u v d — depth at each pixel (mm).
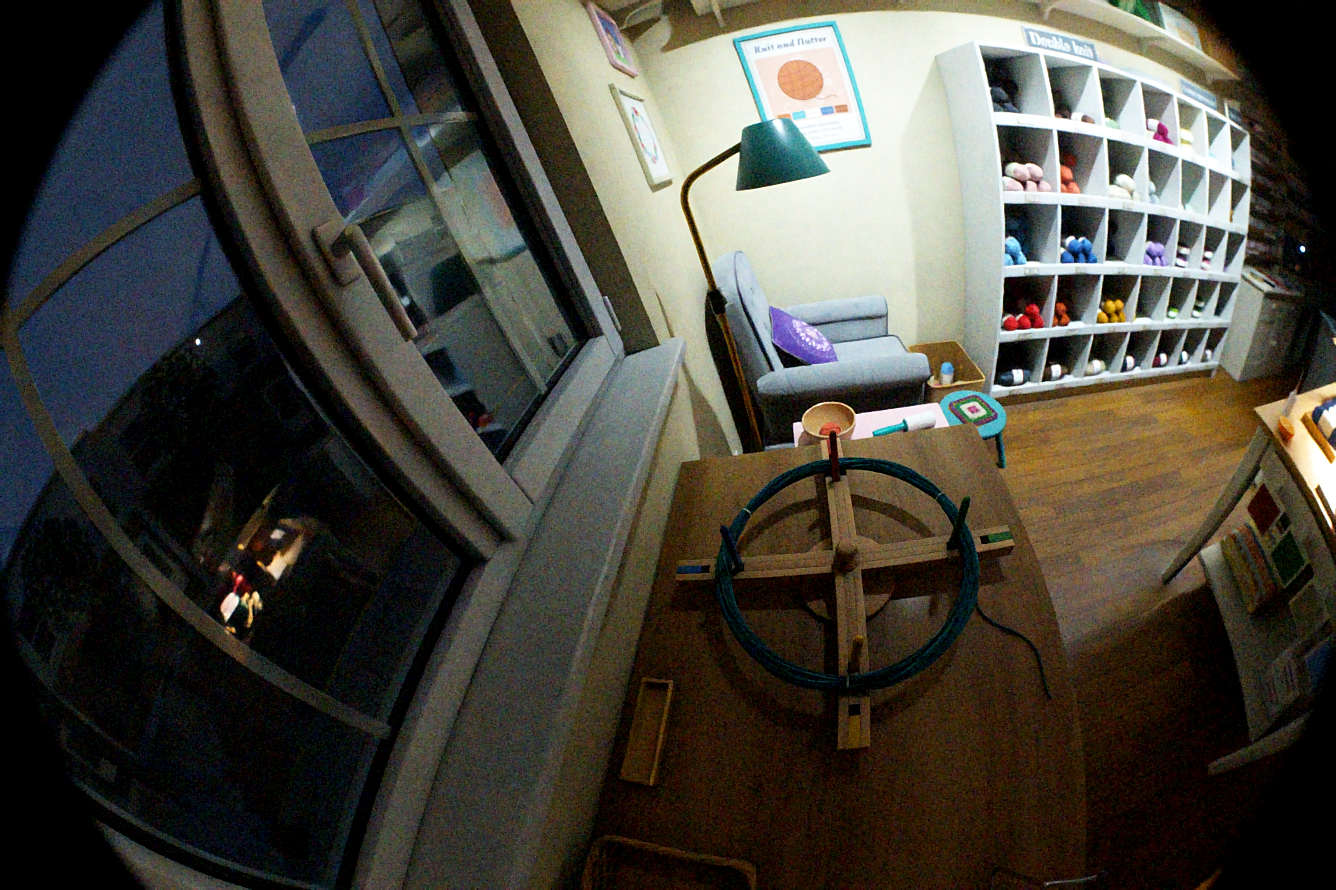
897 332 1766
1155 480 829
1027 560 425
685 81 1153
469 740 309
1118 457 1013
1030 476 1213
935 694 365
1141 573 679
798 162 576
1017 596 398
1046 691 283
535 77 484
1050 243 979
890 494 625
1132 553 748
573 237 678
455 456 393
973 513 527
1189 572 520
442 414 382
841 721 351
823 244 1561
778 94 1128
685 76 1136
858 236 1493
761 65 1048
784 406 1371
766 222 1549
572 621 400
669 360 795
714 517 734
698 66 1097
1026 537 450
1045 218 946
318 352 257
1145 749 303
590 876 269
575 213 684
